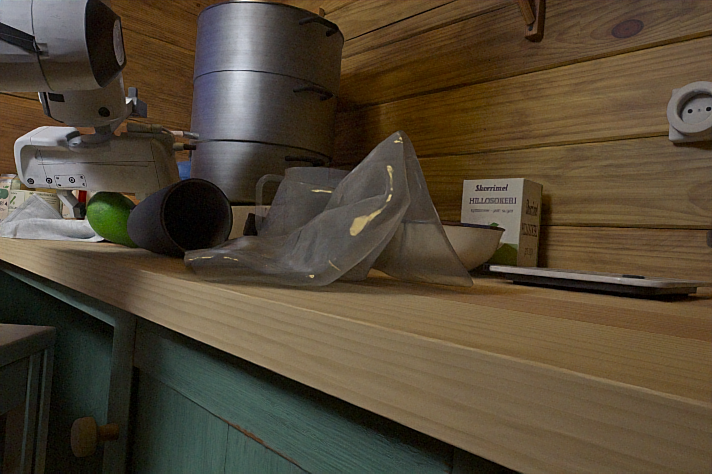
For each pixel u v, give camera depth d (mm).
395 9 1063
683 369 154
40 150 667
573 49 780
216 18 898
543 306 325
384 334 192
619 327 248
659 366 156
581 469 137
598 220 737
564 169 778
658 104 689
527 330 212
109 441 491
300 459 279
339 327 210
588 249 744
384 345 191
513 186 736
